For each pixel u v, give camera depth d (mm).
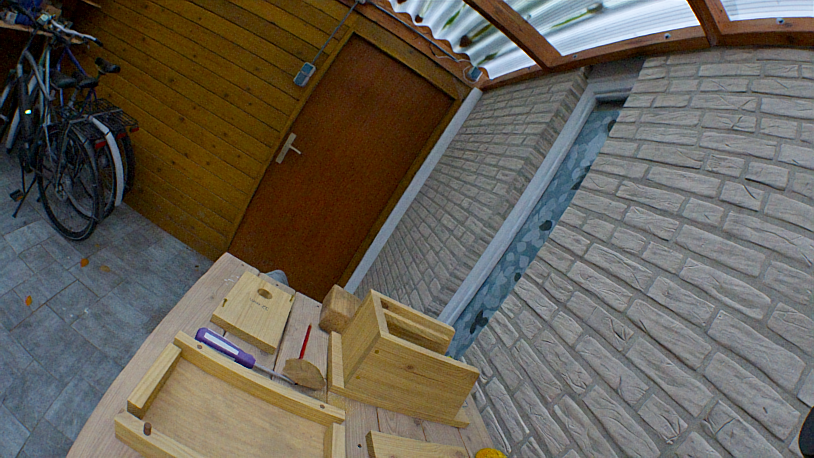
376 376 478
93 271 1219
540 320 770
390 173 2360
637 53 836
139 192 1943
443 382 513
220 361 336
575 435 501
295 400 362
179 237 2116
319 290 2505
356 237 2445
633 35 892
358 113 2194
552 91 1312
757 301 310
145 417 216
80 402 653
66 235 1161
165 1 1560
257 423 317
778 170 328
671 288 487
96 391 758
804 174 267
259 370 416
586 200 830
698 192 506
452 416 548
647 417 399
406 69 2165
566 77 1252
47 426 441
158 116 1832
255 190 2176
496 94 1968
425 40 2071
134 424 182
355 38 2031
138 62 1656
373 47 2075
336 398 465
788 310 247
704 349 369
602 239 714
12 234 786
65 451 440
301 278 2448
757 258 336
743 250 369
